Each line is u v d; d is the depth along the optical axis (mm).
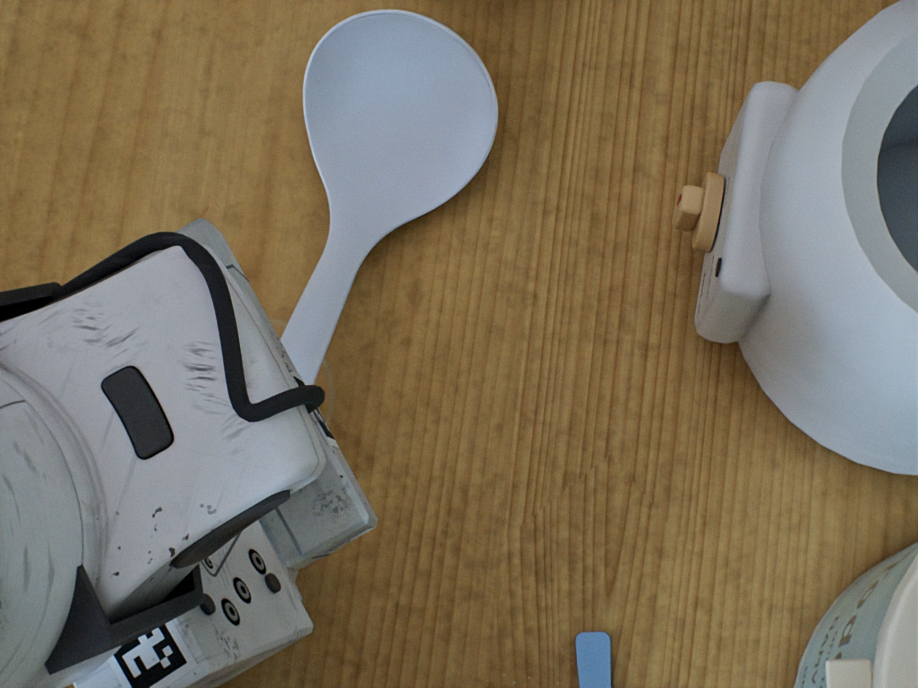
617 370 726
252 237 735
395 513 715
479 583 710
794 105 640
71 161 740
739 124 676
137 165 740
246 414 486
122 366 490
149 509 485
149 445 485
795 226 613
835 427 686
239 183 739
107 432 488
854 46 618
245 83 747
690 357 728
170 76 747
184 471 486
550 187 740
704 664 705
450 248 735
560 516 715
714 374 726
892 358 602
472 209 738
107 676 552
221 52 750
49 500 466
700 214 684
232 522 489
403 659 705
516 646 706
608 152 743
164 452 487
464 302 731
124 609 491
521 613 708
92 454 487
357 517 528
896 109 664
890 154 717
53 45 750
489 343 728
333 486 530
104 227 736
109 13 752
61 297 522
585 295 732
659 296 732
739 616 709
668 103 747
